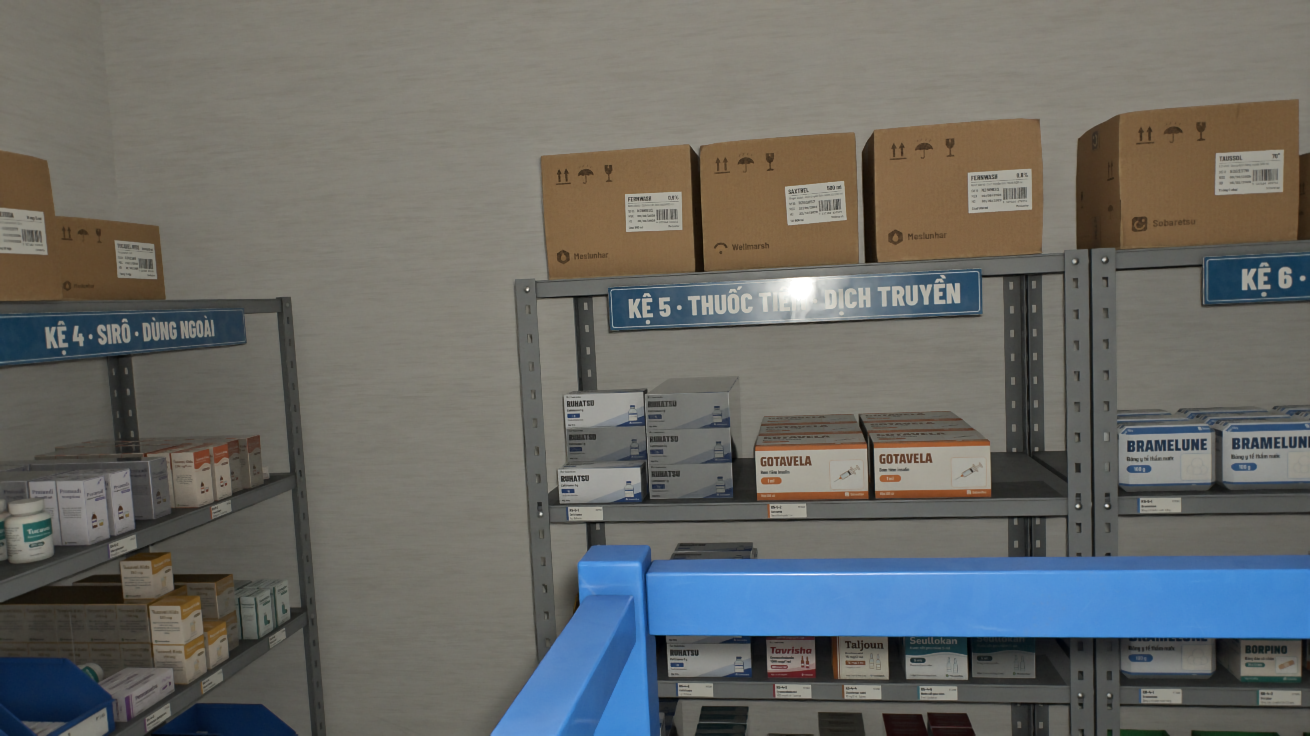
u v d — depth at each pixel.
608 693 0.472
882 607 0.543
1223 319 1.877
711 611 0.558
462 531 2.150
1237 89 1.837
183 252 2.189
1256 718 1.935
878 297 1.519
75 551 1.471
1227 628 0.517
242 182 2.153
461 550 2.154
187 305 1.742
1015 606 0.532
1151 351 1.902
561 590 2.128
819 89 1.951
